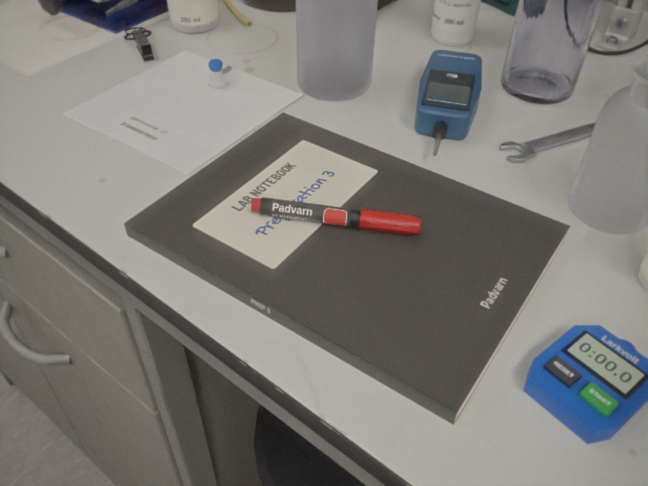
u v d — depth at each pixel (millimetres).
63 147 588
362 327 412
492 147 595
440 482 348
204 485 820
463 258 462
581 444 367
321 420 377
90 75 692
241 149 564
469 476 351
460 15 725
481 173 564
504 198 538
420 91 616
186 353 681
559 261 481
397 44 758
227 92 663
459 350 399
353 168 545
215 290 454
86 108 636
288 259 459
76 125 616
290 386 394
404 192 520
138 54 731
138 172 560
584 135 605
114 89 666
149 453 827
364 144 572
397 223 471
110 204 526
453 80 629
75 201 529
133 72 699
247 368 407
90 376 803
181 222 489
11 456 1356
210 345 428
